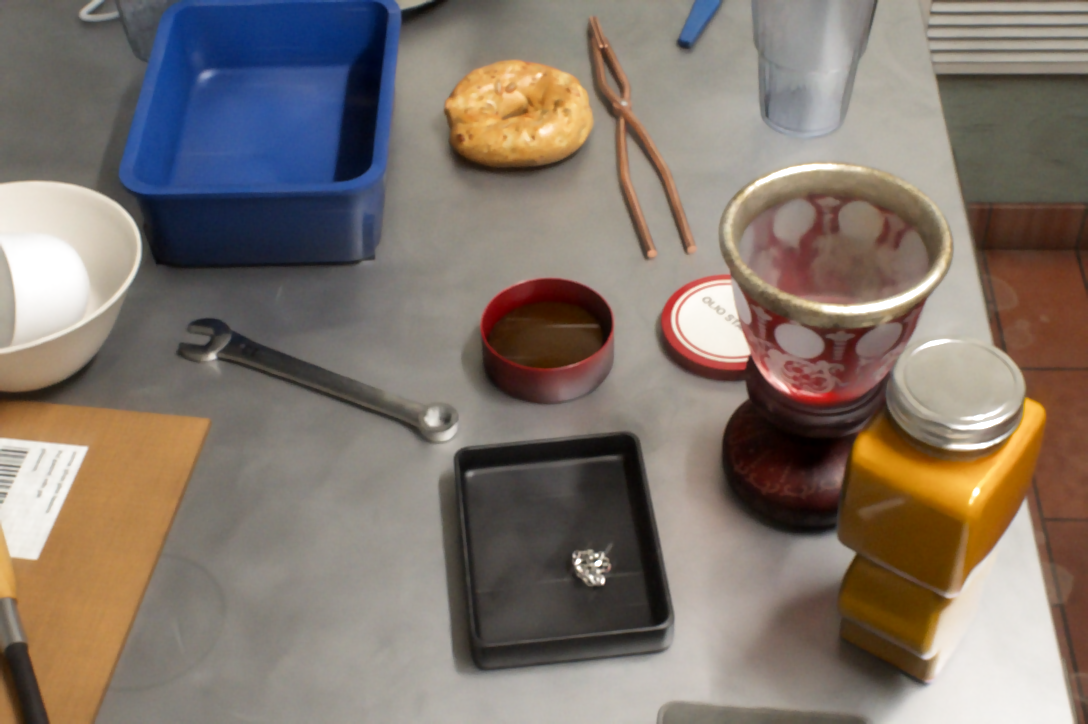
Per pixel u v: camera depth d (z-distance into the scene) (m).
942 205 1.021
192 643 0.810
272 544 0.851
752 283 0.743
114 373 0.938
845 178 0.798
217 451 0.896
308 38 1.092
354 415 0.911
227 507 0.868
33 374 0.889
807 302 0.732
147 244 1.014
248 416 0.913
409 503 0.867
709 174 1.047
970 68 2.095
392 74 1.017
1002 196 2.257
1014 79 2.124
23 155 1.077
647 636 0.788
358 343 0.950
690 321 0.942
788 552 0.839
